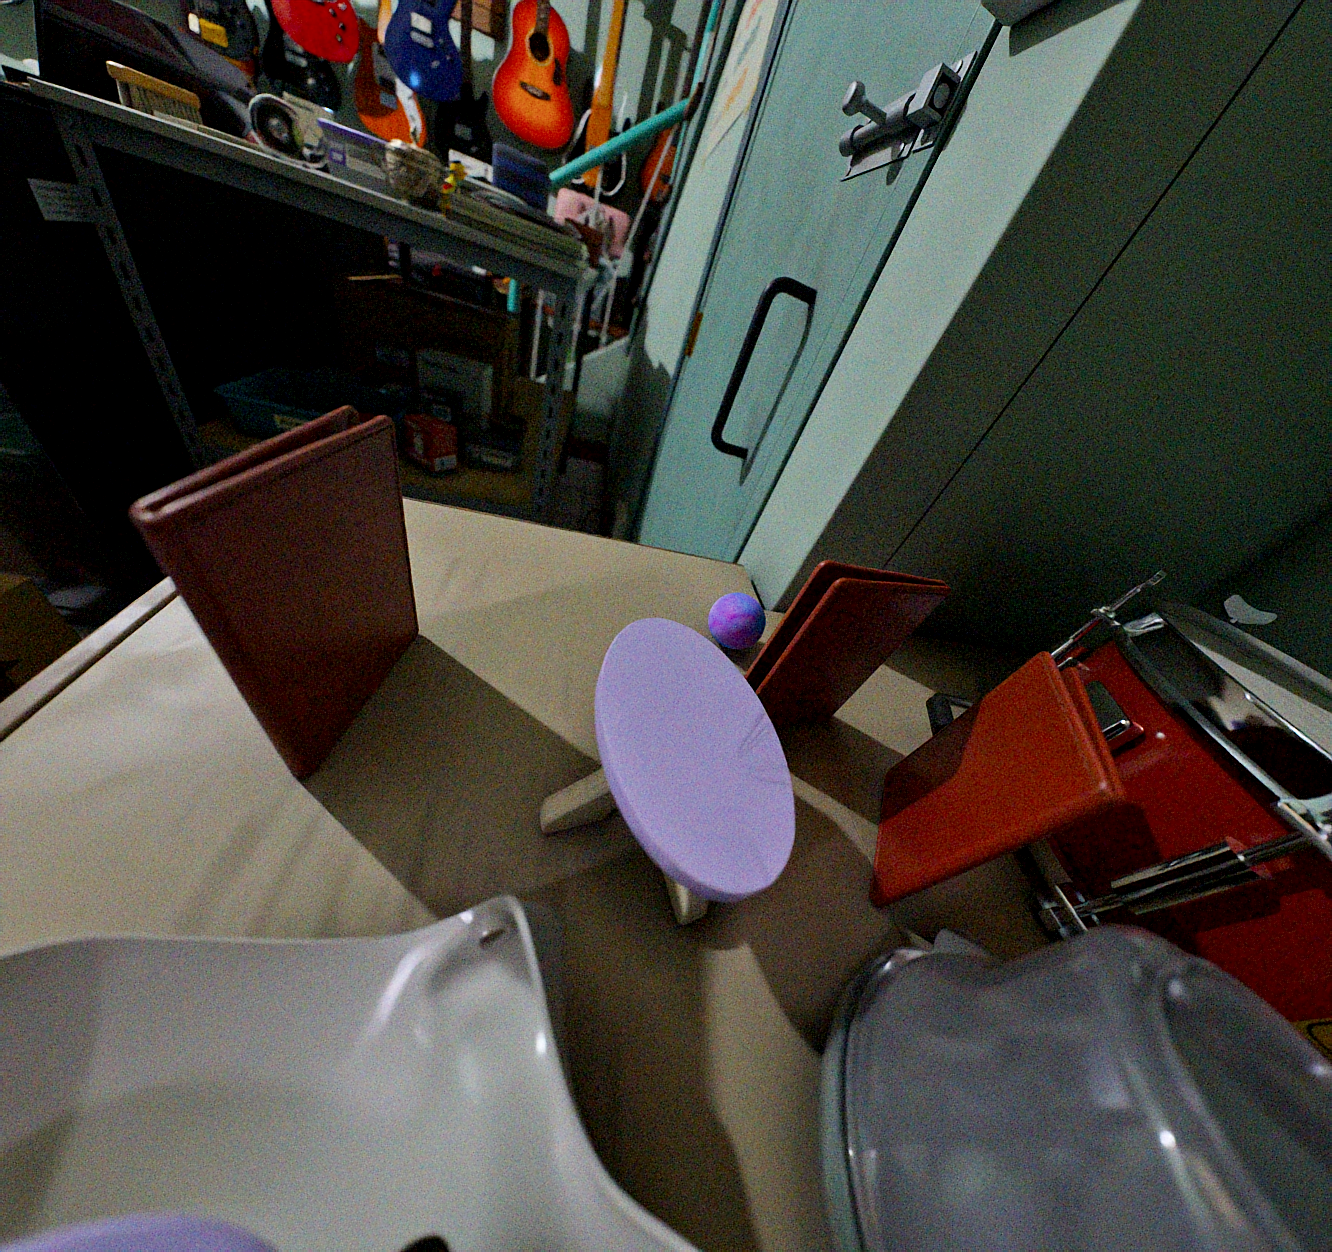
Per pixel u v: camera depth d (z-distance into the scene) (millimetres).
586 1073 98
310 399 989
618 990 113
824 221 314
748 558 361
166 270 721
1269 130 150
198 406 982
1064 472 258
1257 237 177
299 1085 77
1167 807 152
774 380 360
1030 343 199
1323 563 327
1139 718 173
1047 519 285
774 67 493
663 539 674
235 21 1442
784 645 176
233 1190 67
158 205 681
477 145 1909
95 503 676
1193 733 152
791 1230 88
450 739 153
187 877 100
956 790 149
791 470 312
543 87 1776
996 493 262
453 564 228
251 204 870
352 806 126
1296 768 121
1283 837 116
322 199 596
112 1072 67
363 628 138
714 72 866
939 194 203
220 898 100
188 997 76
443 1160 67
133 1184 63
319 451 98
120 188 617
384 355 1159
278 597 97
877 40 275
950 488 254
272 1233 65
